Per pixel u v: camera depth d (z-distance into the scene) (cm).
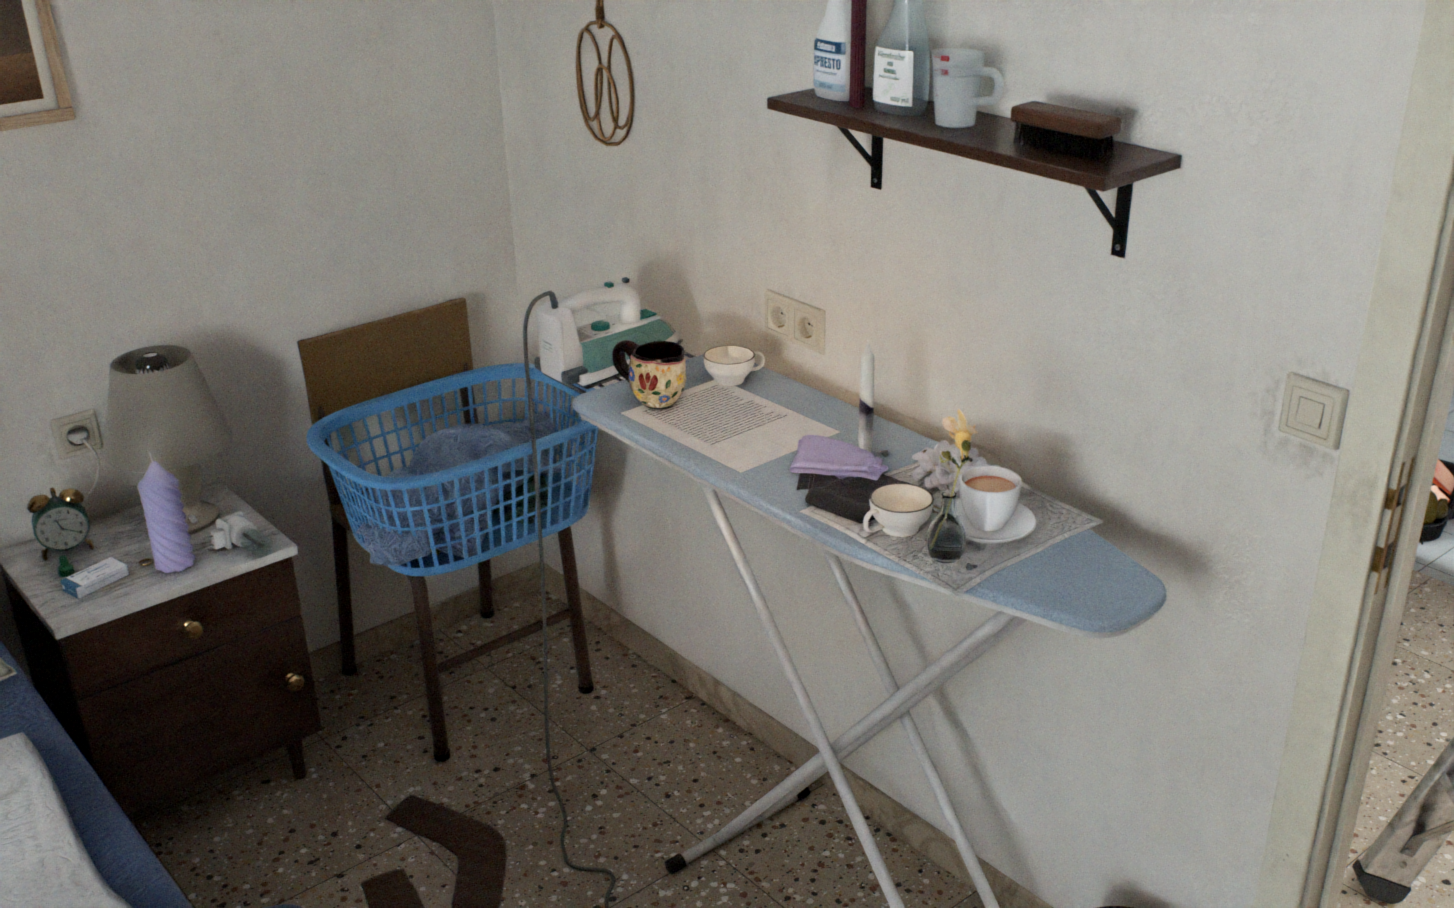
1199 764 215.0
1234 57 176.5
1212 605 204.2
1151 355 199.3
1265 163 177.6
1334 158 170.7
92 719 255.5
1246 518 195.4
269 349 293.5
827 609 274.2
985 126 201.0
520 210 316.2
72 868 194.1
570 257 306.3
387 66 289.3
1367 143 167.1
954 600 245.8
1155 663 215.6
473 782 293.6
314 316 297.4
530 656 333.6
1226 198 183.2
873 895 263.0
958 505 205.9
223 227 278.9
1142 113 188.8
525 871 270.3
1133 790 227.0
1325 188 172.6
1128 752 225.3
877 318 239.3
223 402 291.0
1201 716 211.9
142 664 258.1
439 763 299.3
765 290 258.7
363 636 330.8
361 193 294.9
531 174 308.2
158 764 267.0
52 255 260.4
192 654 263.8
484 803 287.8
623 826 280.9
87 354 270.4
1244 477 193.7
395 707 316.9
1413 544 184.1
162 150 266.6
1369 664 191.4
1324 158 171.6
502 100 308.2
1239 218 182.6
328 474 302.5
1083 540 199.2
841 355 249.0
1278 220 178.6
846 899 262.3
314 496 311.7
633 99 271.1
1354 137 168.0
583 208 296.8
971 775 256.3
